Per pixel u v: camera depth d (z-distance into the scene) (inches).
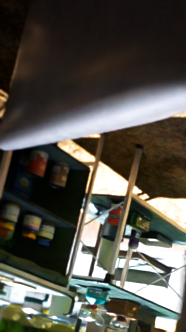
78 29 51.84
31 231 127.58
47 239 132.18
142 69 43.93
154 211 146.23
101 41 48.71
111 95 46.27
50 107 52.63
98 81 47.82
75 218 132.80
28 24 59.84
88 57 49.65
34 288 126.05
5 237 128.13
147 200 178.09
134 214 147.84
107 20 48.73
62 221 128.27
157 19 43.83
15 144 57.44
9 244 133.82
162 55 42.57
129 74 44.98
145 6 45.27
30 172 127.54
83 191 133.39
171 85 41.45
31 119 54.82
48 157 131.44
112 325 162.60
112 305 152.12
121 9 47.57
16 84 58.72
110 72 46.83
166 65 42.07
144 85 43.51
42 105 53.72
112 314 152.42
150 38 43.97
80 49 50.86
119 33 47.04
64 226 132.24
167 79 41.78
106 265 162.55
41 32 57.02
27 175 135.64
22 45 59.81
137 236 163.25
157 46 43.18
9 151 112.22
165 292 338.40
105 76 47.23
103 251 162.89
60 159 130.97
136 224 147.26
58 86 52.26
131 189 137.24
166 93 41.88
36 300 142.98
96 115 47.77
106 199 143.38
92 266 190.88
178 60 41.26
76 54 51.16
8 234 128.00
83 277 137.40
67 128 51.01
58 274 126.88
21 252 136.97
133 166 137.93
